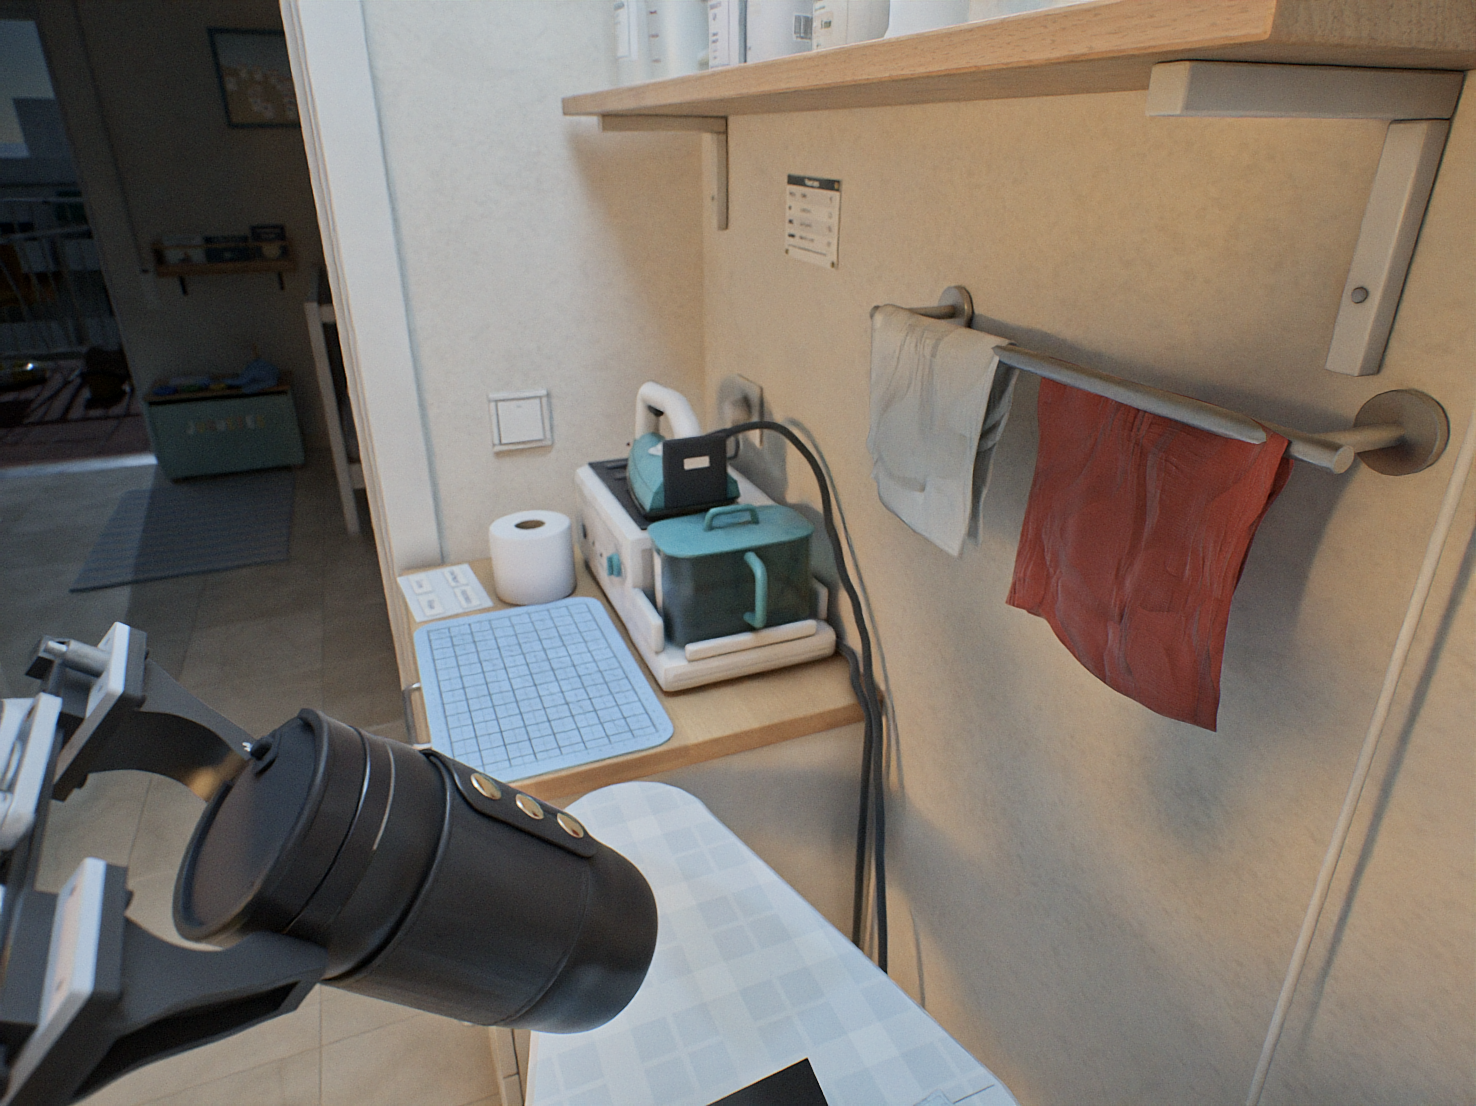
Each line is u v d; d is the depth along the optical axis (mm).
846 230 951
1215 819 620
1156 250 592
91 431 5052
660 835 821
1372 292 453
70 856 2052
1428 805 485
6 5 3833
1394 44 317
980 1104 592
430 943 295
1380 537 487
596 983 343
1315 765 544
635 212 1282
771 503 1159
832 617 1129
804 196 1020
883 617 1008
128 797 2237
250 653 2865
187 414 4178
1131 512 546
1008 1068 915
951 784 931
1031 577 641
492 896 309
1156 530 525
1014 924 865
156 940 237
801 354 1094
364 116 1103
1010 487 768
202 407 4190
